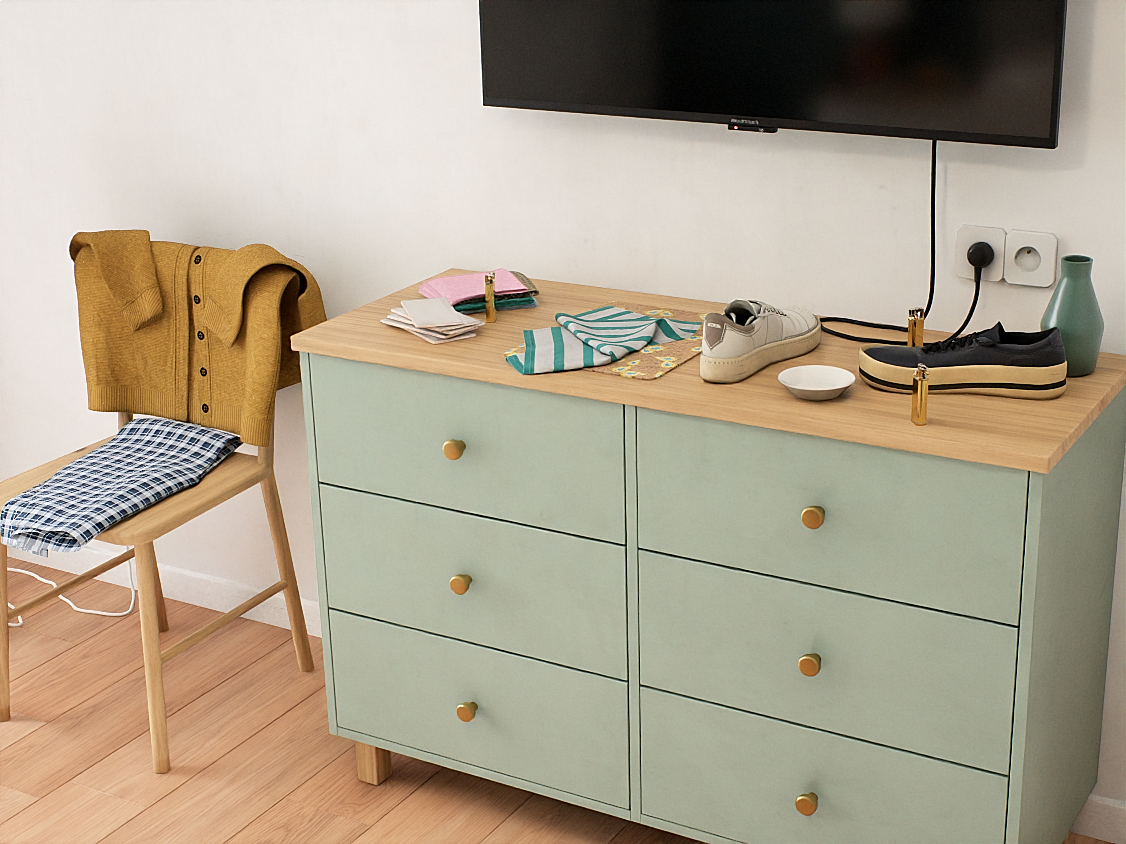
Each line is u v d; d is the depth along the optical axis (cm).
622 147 298.7
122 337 345.0
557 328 284.3
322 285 340.7
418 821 301.8
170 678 352.7
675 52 280.1
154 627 312.5
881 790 256.3
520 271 316.7
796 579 252.8
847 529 246.2
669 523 260.9
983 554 236.9
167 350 343.1
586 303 299.0
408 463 282.7
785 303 292.1
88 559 397.3
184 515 314.0
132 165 356.2
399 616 293.6
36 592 392.3
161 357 343.9
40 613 382.2
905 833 256.5
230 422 338.4
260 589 374.0
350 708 305.9
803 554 251.0
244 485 328.0
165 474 323.2
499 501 275.7
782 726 261.6
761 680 261.1
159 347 343.5
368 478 287.9
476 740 293.3
